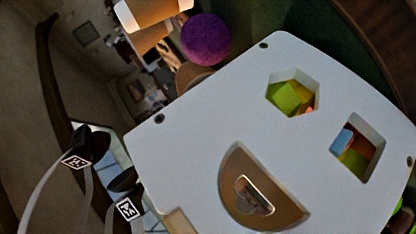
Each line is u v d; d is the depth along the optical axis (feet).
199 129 0.312
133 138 0.325
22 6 6.260
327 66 0.334
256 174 0.616
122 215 0.341
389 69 0.216
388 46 0.200
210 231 0.194
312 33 0.366
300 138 0.257
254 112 0.310
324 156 0.225
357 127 0.259
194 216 0.213
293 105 0.385
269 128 0.283
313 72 0.334
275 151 0.255
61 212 3.482
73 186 5.203
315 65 0.344
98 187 5.987
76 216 4.028
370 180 0.166
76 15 10.809
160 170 0.273
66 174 5.300
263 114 0.303
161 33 1.345
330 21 0.302
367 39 0.240
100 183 6.368
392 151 0.174
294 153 0.244
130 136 0.329
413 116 0.178
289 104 0.385
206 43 0.602
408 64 0.168
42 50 7.633
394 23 0.167
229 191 0.595
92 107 12.875
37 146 4.508
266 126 0.287
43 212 2.694
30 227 1.714
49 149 5.190
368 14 0.212
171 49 1.742
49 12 8.447
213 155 0.275
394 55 0.194
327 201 0.178
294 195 0.202
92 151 0.368
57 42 11.033
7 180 2.043
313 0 0.309
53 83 7.390
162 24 1.312
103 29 14.229
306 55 0.368
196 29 0.599
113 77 21.607
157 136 0.319
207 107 0.339
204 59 0.645
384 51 0.213
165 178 0.262
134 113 21.983
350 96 0.275
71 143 0.347
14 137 3.388
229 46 0.657
